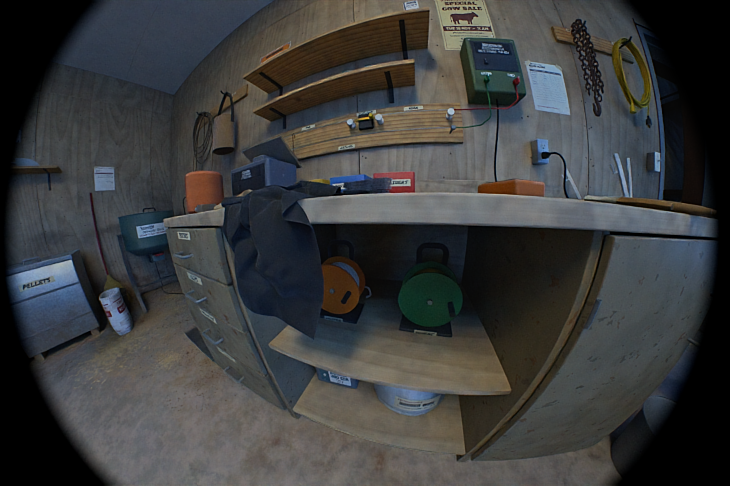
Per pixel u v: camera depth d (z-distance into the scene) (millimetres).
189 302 497
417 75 603
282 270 231
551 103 428
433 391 280
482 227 524
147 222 1012
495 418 233
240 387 590
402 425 411
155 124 1191
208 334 500
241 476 230
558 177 501
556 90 398
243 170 647
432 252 753
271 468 284
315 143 765
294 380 510
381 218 188
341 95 708
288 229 226
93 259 713
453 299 413
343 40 520
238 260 239
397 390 423
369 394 550
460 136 605
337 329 499
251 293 245
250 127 945
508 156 569
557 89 394
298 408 475
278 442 382
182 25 544
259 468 273
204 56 965
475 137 600
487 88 446
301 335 466
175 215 1641
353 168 801
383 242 816
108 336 532
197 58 949
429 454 340
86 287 519
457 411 423
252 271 253
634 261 85
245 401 525
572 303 145
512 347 270
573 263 154
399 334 465
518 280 297
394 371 338
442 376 305
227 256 336
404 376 321
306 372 589
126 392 305
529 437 178
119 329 593
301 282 236
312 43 519
